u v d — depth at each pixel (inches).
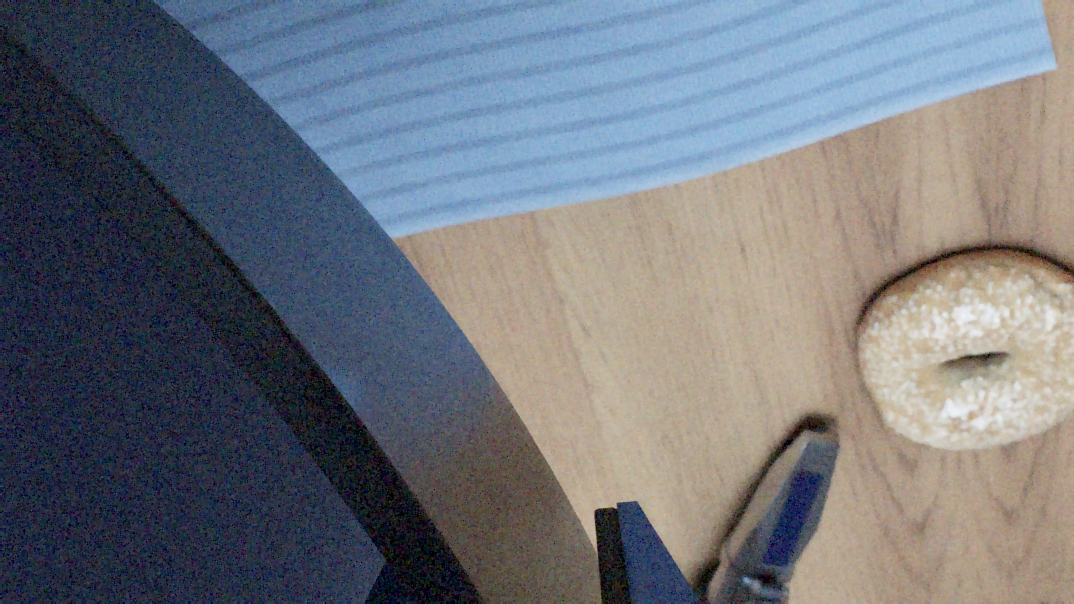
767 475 27.53
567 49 21.98
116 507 8.00
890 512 28.96
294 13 21.50
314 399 5.14
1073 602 30.92
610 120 22.80
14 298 7.85
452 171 23.36
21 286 7.83
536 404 26.85
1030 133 23.20
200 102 6.51
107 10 6.60
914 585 30.45
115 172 5.10
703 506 28.74
